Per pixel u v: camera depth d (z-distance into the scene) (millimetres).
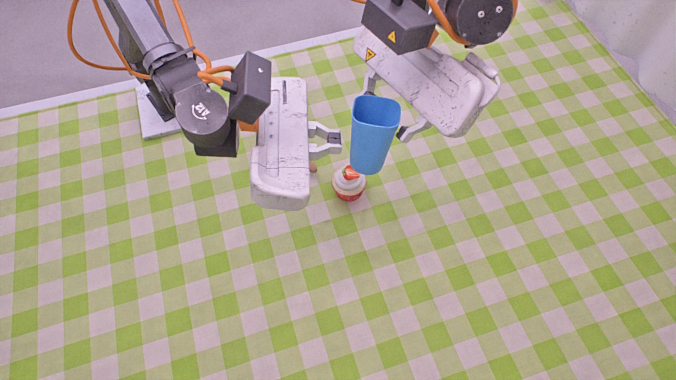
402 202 878
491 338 750
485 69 517
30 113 992
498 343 746
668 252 824
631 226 850
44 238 845
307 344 747
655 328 757
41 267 817
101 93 1024
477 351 740
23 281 804
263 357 737
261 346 746
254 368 729
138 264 818
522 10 1149
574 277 801
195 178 908
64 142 953
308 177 564
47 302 785
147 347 746
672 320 764
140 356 739
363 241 837
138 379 722
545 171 911
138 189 896
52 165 925
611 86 1021
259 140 571
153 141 954
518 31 1112
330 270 810
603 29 1102
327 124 974
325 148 600
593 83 1026
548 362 731
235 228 852
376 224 854
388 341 748
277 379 720
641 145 941
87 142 953
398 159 928
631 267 810
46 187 899
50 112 993
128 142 953
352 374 723
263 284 798
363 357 736
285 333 756
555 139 950
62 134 964
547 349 741
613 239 837
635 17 996
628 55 1063
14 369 732
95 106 1001
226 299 785
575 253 824
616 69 1047
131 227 855
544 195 884
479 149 939
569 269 809
